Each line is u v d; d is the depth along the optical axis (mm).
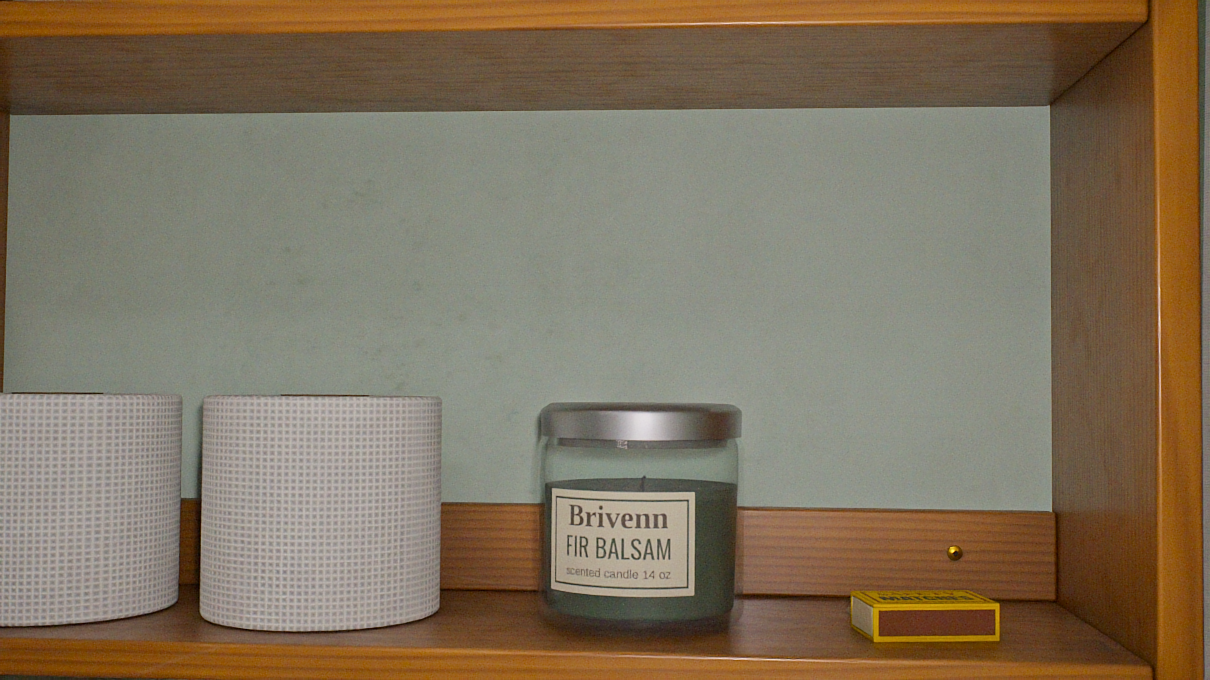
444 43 581
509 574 702
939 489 700
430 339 724
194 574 715
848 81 647
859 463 704
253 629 584
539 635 580
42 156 746
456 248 725
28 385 741
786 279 710
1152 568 532
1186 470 526
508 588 702
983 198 704
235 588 588
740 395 710
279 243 733
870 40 571
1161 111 532
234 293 734
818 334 708
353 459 587
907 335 704
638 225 718
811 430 706
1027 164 703
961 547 684
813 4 549
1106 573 595
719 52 593
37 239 744
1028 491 696
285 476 582
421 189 728
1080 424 639
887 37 566
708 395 711
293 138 735
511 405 719
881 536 687
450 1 561
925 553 685
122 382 737
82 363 739
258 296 733
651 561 574
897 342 704
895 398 703
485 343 722
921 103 696
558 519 592
